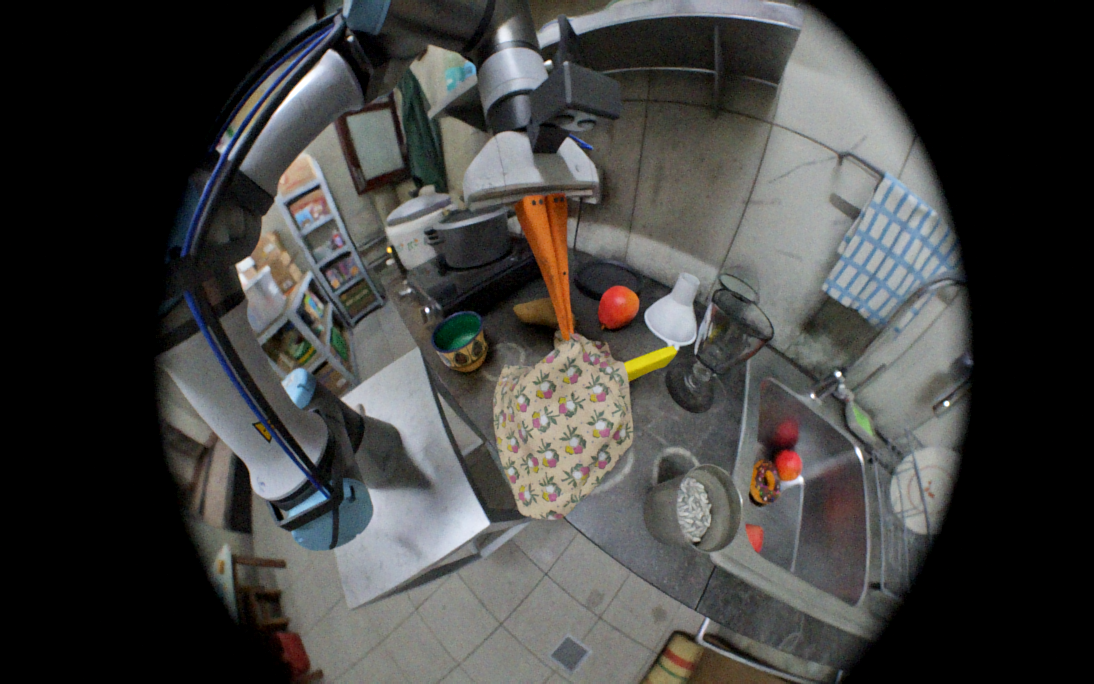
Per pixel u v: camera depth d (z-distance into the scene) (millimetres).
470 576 597
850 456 178
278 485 56
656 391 293
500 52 68
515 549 693
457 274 401
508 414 244
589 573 631
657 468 223
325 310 1168
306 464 68
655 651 379
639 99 247
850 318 185
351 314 1611
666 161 307
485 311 418
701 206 319
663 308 357
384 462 250
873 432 153
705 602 116
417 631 386
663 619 468
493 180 113
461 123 534
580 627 482
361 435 217
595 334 371
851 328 189
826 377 227
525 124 103
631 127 298
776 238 246
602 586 592
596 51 165
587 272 489
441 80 414
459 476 272
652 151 310
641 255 487
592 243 564
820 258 196
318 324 917
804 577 138
